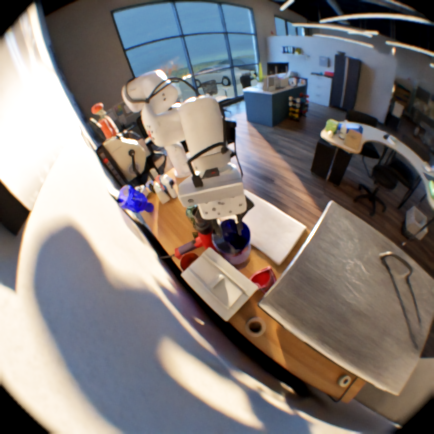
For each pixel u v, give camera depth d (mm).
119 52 1609
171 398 74
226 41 2853
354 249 310
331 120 1239
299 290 292
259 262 556
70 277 109
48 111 168
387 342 140
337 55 2144
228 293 348
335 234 347
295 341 362
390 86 1730
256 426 67
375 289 234
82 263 149
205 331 345
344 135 1178
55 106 232
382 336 157
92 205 322
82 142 629
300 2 2327
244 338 609
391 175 1098
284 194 1849
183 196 209
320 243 344
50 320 50
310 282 296
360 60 1814
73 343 55
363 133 1264
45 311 51
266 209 675
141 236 660
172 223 732
